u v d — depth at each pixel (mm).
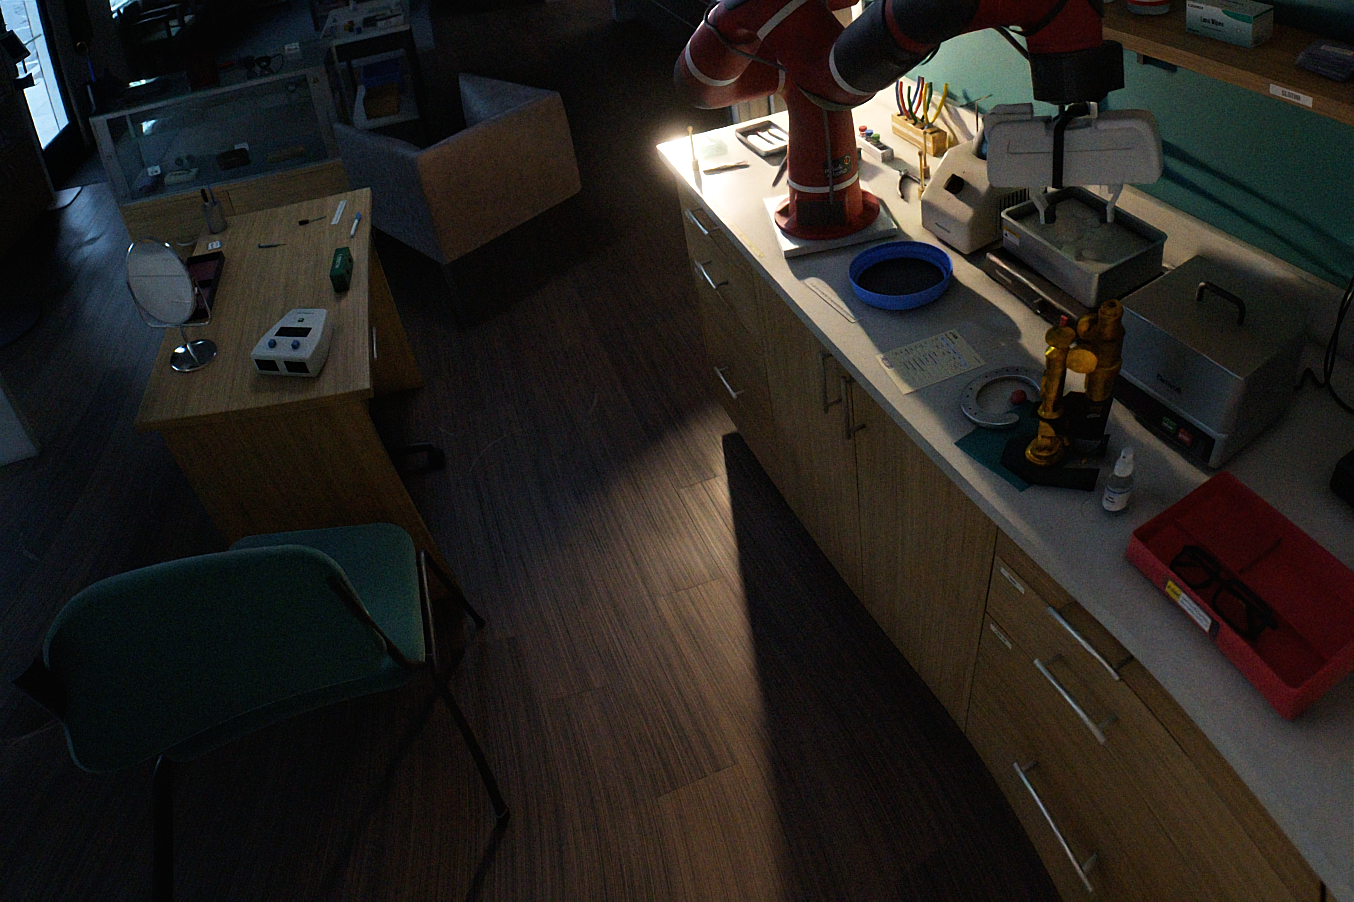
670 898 1018
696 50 1429
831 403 1393
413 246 3021
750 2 1221
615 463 2236
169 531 1812
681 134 4635
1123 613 673
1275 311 883
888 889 999
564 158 3318
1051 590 837
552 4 8081
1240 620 616
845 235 1587
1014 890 983
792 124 1619
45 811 1249
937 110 1950
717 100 1558
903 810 1090
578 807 1147
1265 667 544
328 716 1323
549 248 3555
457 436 2374
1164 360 920
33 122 4487
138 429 1318
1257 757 521
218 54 7922
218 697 907
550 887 1046
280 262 2045
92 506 1889
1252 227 1155
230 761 1258
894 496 1262
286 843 1139
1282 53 951
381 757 1245
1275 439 850
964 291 1381
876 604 1450
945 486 1081
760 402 1910
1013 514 876
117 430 2232
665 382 2602
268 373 1534
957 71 1916
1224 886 615
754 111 3436
